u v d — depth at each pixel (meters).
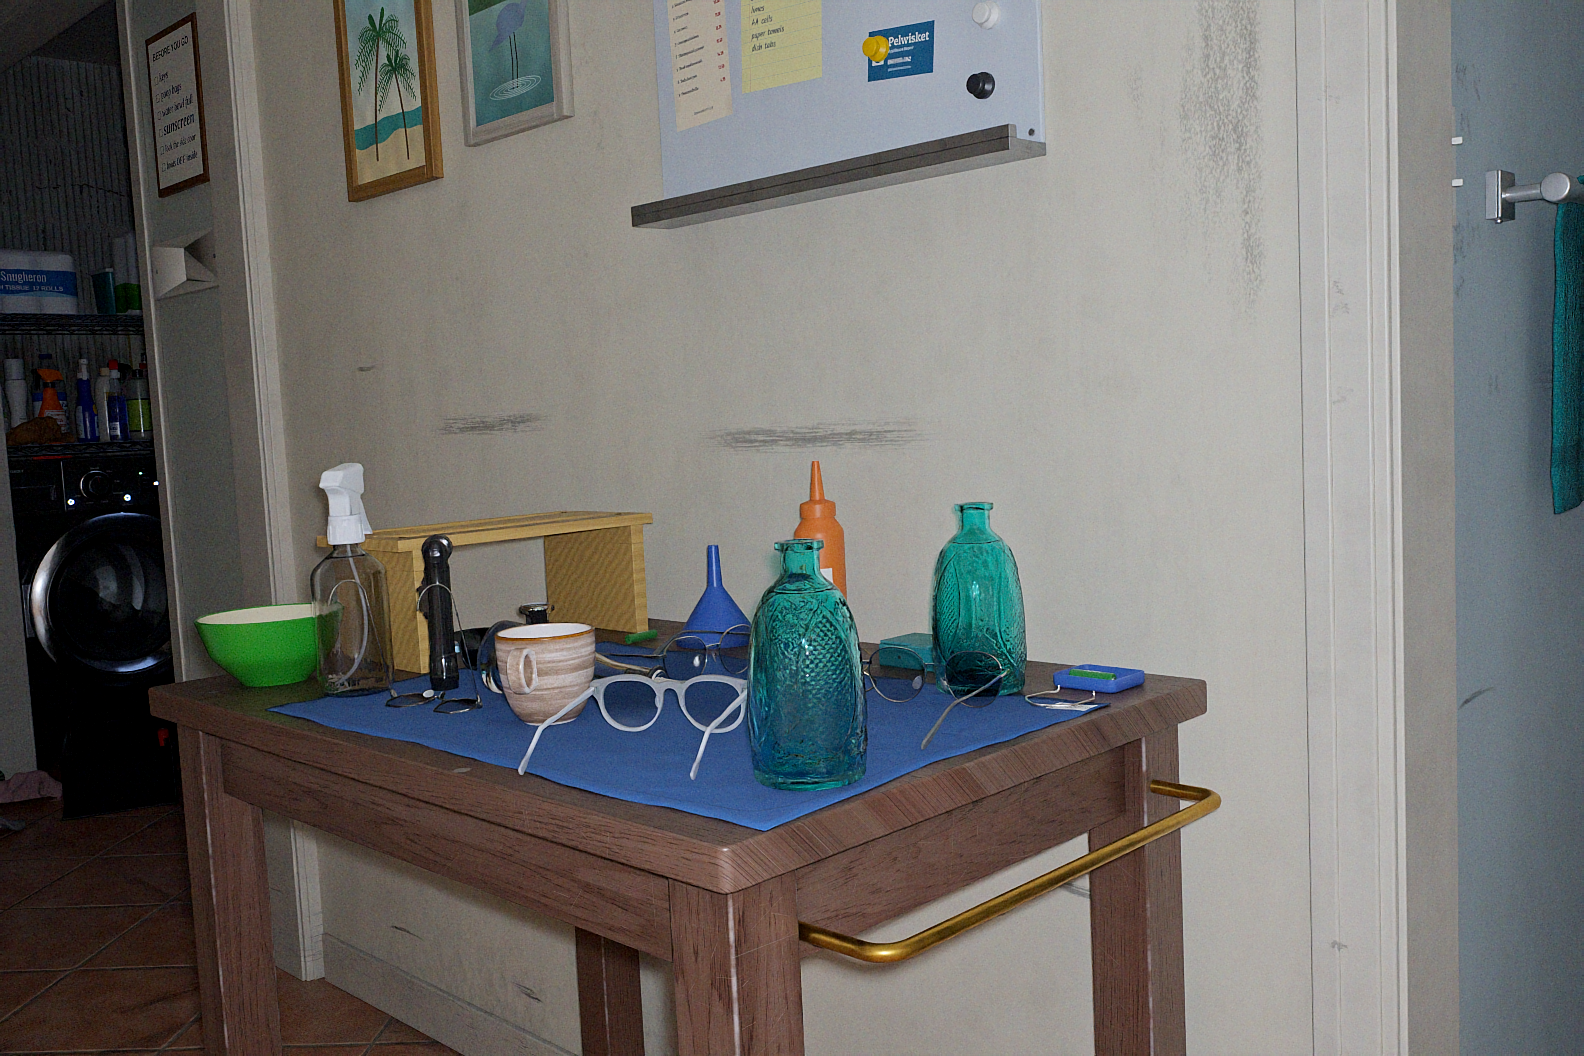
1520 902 1.545
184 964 2.701
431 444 2.166
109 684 4.534
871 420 1.519
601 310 1.835
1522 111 1.485
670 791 0.943
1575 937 1.695
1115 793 1.202
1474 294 1.397
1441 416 1.182
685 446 1.741
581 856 0.994
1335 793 1.169
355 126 2.221
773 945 0.880
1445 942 1.219
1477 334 1.406
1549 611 1.592
